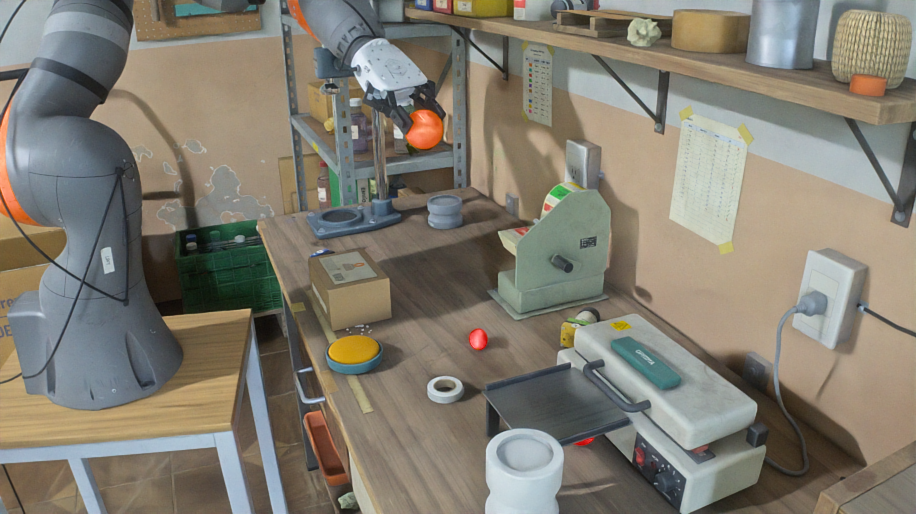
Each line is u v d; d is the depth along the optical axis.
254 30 2.478
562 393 0.867
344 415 0.944
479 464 0.849
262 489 1.896
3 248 1.871
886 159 0.733
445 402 0.966
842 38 0.610
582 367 0.927
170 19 2.343
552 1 1.204
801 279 0.888
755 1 0.703
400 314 1.212
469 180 1.924
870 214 0.768
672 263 1.148
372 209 1.638
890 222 0.743
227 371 1.116
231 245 2.738
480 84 1.742
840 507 0.523
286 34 2.306
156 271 2.697
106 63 0.978
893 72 0.590
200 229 2.663
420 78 1.125
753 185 0.943
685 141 1.059
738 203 0.977
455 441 0.891
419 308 1.232
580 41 0.941
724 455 0.751
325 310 1.170
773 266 0.933
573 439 0.775
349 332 1.155
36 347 1.020
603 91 1.246
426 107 1.141
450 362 1.067
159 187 2.577
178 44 2.406
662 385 0.783
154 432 0.971
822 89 0.587
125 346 1.023
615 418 0.817
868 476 0.552
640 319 0.947
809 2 0.668
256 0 1.098
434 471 0.838
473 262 1.412
